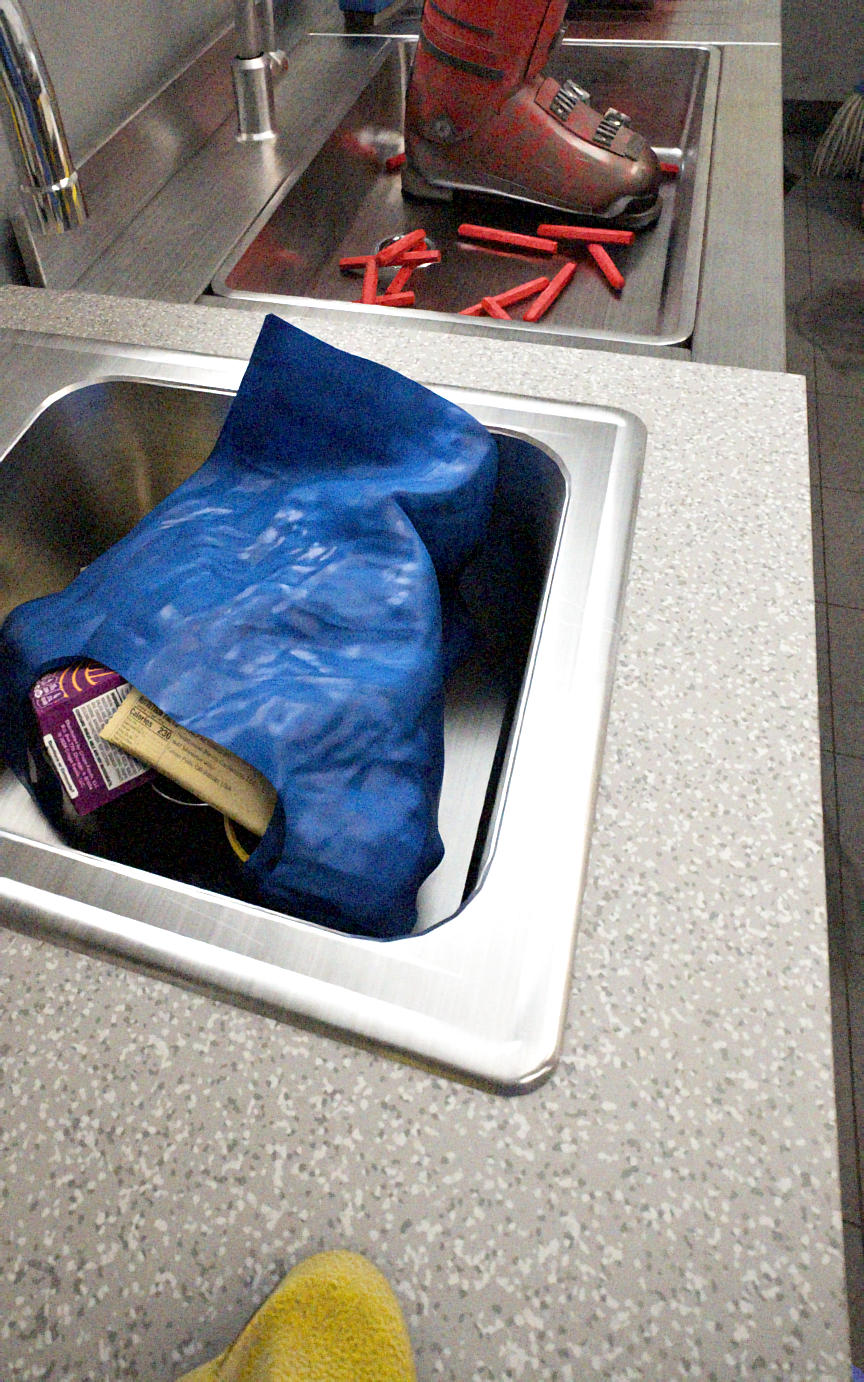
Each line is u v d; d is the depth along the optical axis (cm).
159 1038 36.2
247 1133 33.7
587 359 64.1
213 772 49.3
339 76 115.5
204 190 96.5
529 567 63.4
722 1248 30.4
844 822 134.1
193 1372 28.5
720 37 113.7
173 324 71.6
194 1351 29.8
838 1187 31.3
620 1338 29.1
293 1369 27.5
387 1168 32.6
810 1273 29.8
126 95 94.2
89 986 37.8
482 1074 34.1
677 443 57.4
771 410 58.8
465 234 109.2
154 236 90.4
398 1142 33.2
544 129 103.9
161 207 94.6
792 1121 32.6
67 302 75.3
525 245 106.1
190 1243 31.7
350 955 37.6
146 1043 36.1
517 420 59.8
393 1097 34.1
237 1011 36.7
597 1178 31.9
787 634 46.8
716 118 98.3
